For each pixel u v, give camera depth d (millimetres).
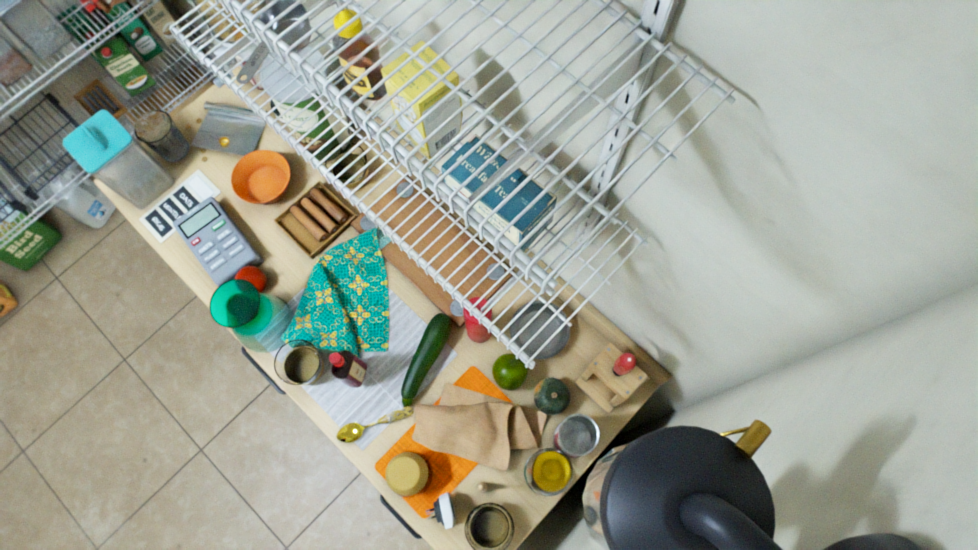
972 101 376
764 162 561
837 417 519
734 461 346
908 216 482
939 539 288
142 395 2146
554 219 1041
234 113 1414
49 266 2293
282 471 2070
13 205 1845
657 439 353
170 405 2136
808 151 511
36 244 2240
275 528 2014
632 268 953
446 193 477
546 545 1415
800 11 421
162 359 2186
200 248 1284
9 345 2198
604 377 1106
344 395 1235
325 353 1261
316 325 1237
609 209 863
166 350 2196
